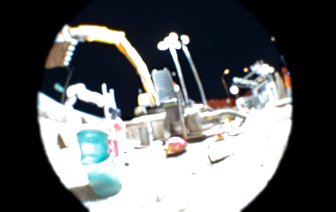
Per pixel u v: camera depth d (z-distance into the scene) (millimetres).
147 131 565
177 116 556
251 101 2083
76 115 394
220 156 152
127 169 199
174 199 58
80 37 469
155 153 379
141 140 534
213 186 53
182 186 84
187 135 546
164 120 661
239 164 72
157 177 161
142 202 63
